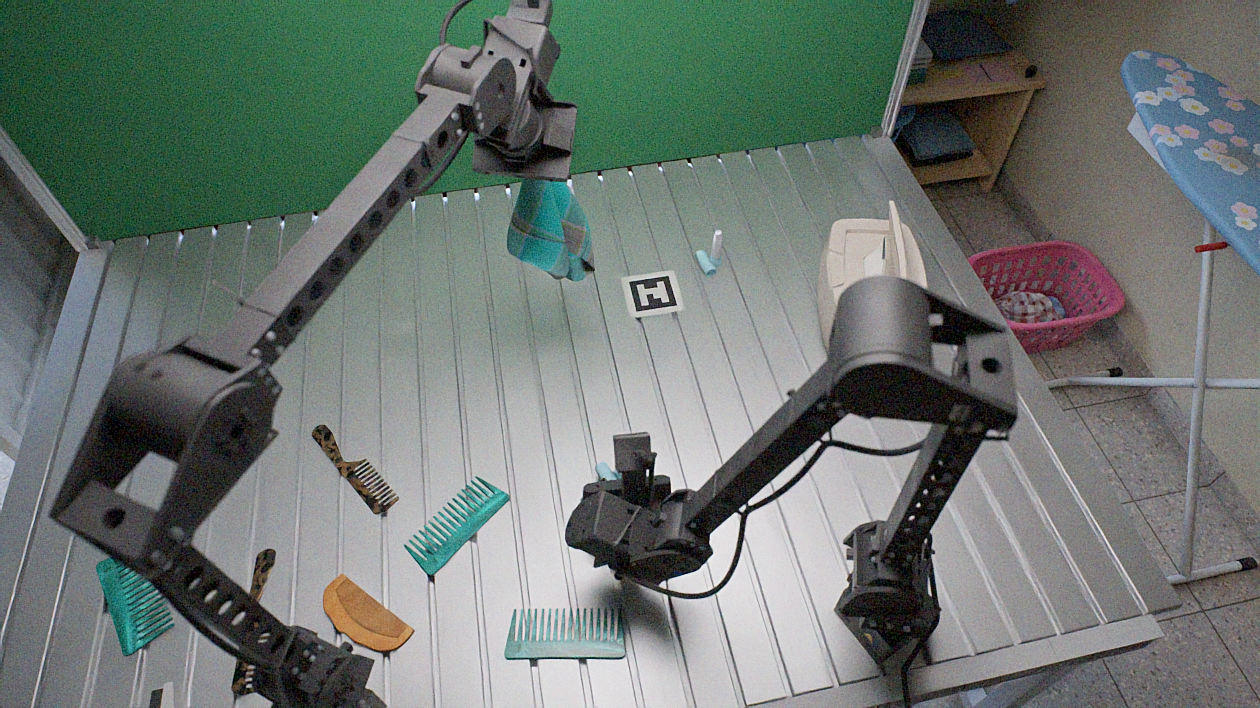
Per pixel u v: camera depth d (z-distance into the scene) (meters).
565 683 0.962
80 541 1.076
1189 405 2.131
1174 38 1.981
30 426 1.188
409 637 0.993
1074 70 2.351
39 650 0.987
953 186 2.826
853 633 0.993
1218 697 1.776
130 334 1.296
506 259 1.395
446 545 1.066
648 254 1.401
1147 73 1.760
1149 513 2.052
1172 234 2.093
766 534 1.079
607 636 0.996
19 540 1.077
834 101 1.525
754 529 1.083
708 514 0.824
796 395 0.679
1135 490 2.092
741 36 1.374
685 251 1.405
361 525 1.089
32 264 2.337
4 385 2.089
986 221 2.716
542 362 1.258
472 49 0.734
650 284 1.357
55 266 2.467
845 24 1.398
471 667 0.974
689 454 1.155
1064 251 2.382
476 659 0.980
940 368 1.247
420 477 1.134
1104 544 1.075
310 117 1.325
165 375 0.534
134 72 1.205
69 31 1.139
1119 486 2.100
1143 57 1.799
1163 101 1.697
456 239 1.426
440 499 1.113
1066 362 2.350
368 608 1.013
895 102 1.534
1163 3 1.996
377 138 1.383
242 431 0.553
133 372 0.535
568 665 0.975
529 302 1.334
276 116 1.311
